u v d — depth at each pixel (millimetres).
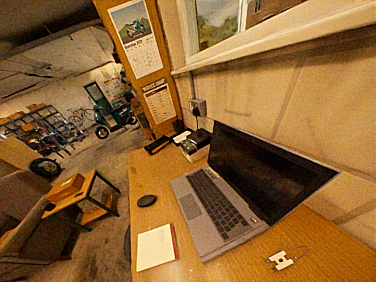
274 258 274
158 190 562
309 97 240
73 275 1050
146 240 398
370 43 162
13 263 857
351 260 243
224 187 442
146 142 2712
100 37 2679
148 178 652
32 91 5362
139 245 393
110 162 2538
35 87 5071
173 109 929
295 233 300
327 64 202
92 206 1291
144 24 608
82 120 6692
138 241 404
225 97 456
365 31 160
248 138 306
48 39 2089
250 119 396
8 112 5480
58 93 5702
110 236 1219
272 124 336
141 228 445
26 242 895
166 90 830
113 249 1108
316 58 209
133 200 566
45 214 998
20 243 860
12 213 1206
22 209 1210
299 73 239
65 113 6240
